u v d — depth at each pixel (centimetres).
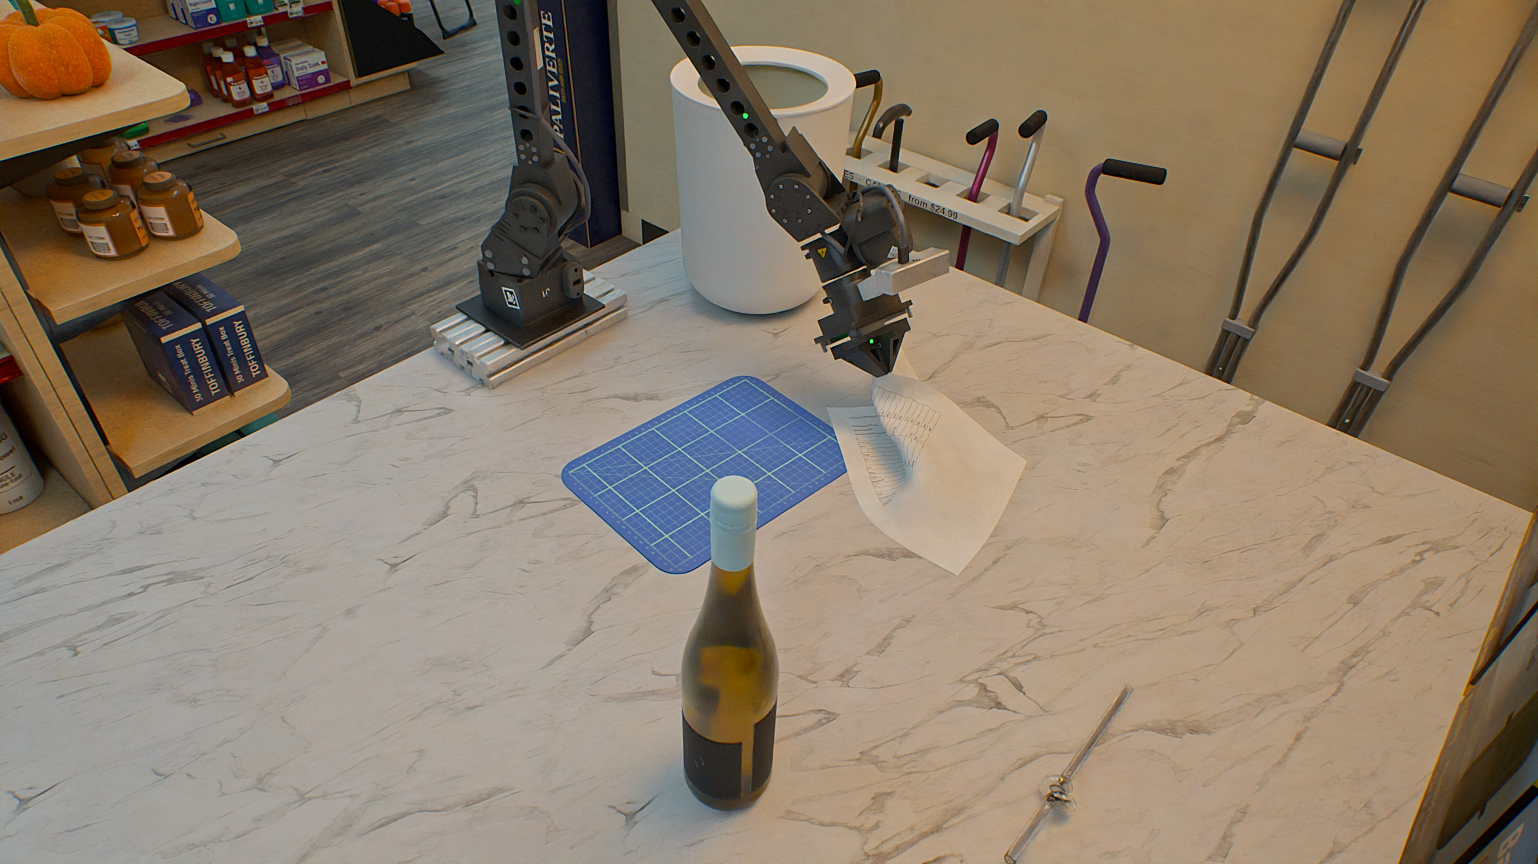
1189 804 82.8
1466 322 181.4
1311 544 106.9
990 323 138.4
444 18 504.3
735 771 76.6
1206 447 119.0
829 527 106.5
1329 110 179.5
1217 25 185.0
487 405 120.7
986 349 133.5
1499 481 190.7
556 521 105.9
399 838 78.4
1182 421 122.8
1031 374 129.4
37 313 147.8
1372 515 110.8
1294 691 92.0
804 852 78.6
